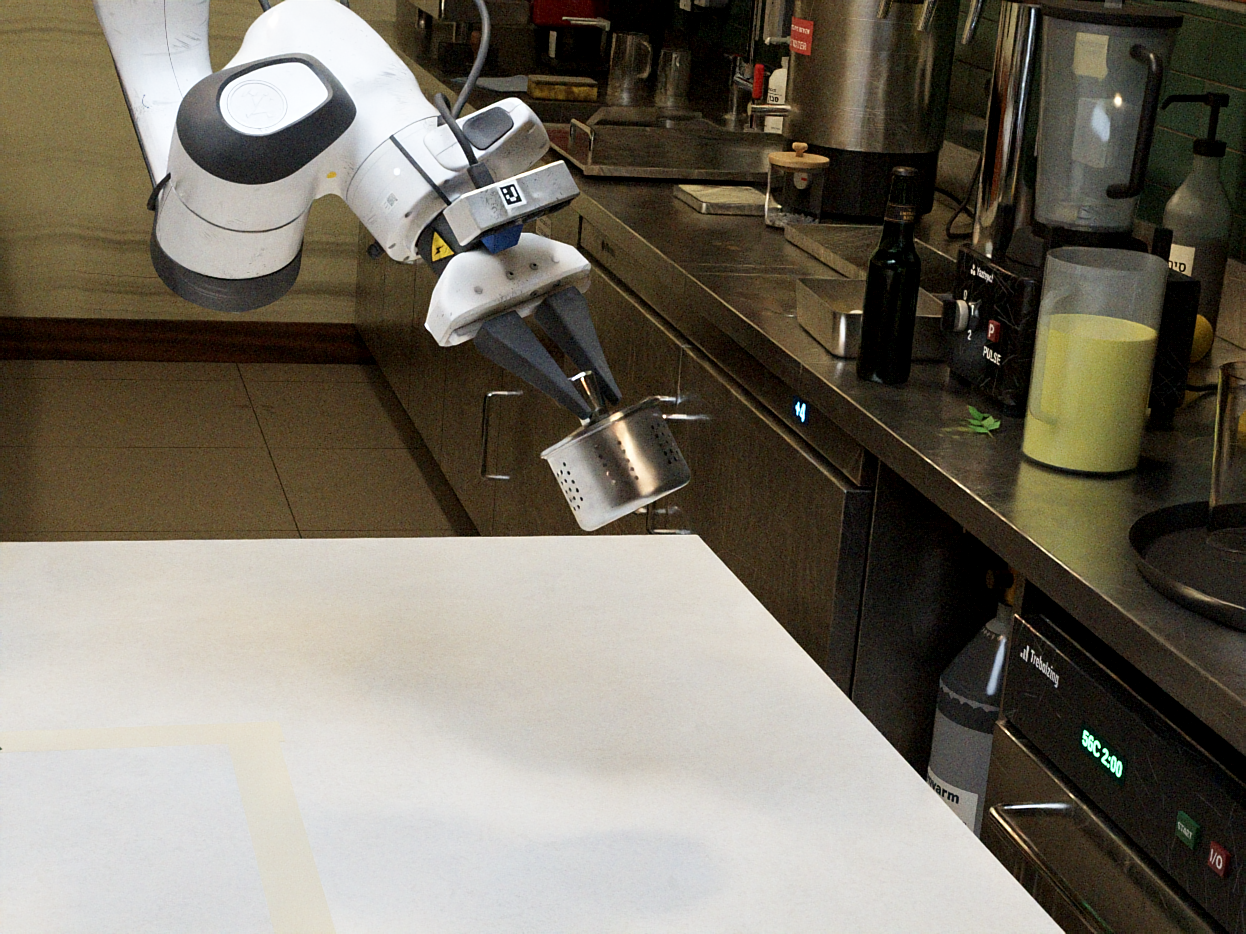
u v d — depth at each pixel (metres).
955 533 2.498
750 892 1.348
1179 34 2.988
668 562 1.921
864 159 3.428
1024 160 3.056
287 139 1.418
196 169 1.421
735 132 4.157
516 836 1.396
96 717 1.520
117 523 4.641
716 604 1.830
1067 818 1.976
